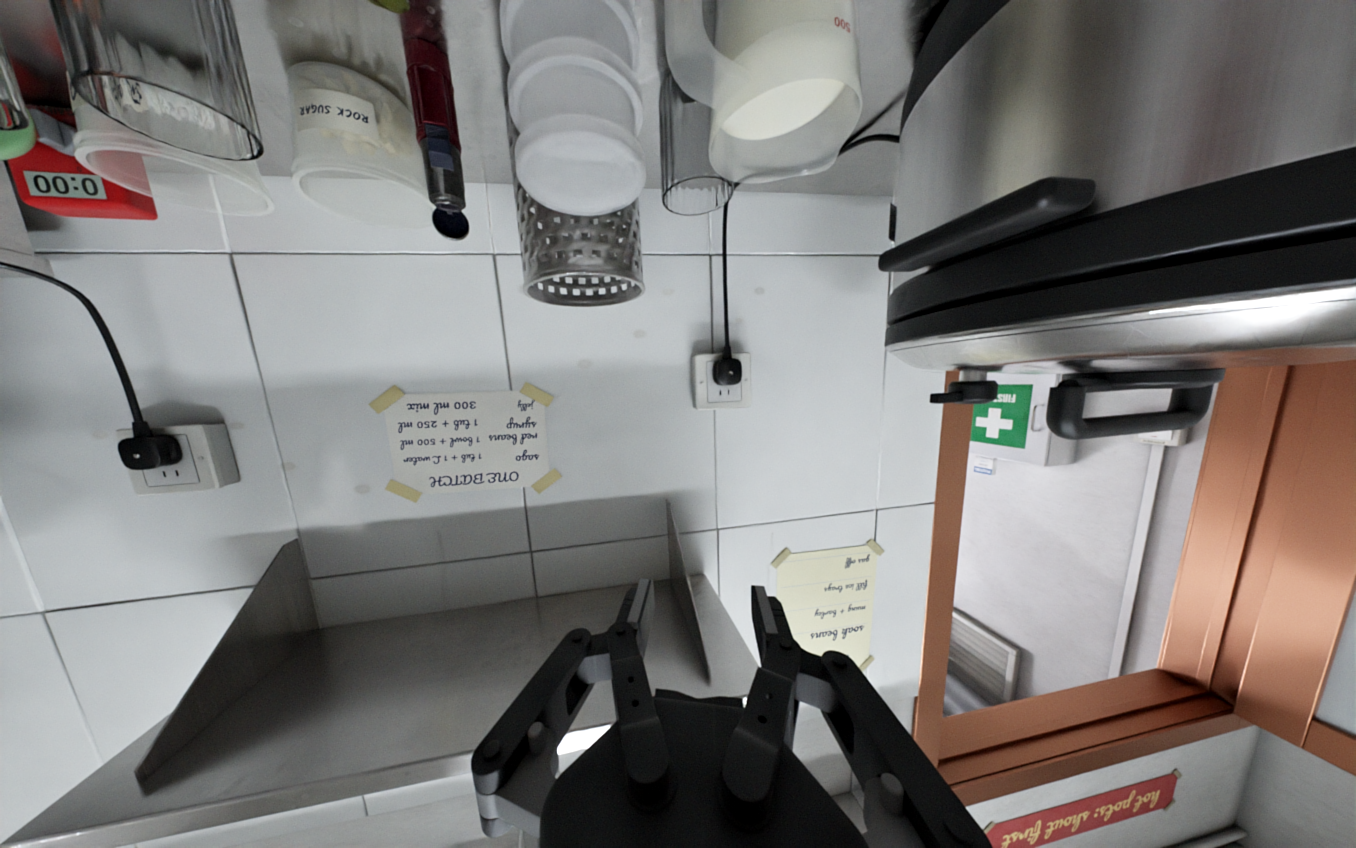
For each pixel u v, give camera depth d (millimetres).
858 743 105
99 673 439
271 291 405
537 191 372
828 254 510
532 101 277
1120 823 869
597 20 238
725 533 552
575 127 277
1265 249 140
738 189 461
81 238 371
